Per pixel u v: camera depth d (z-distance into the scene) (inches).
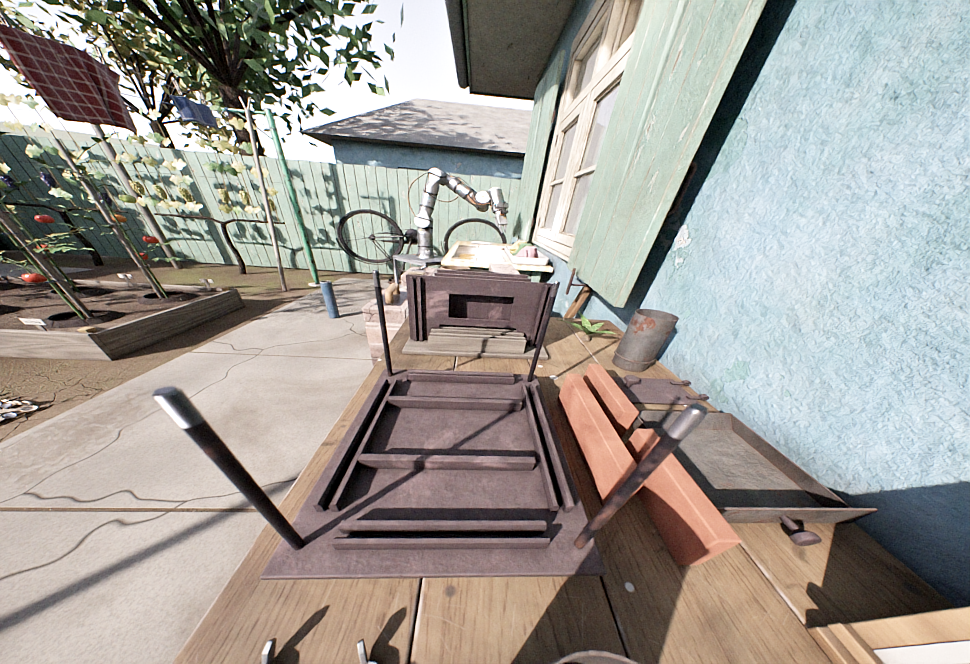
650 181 21.46
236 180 120.32
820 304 14.30
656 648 7.83
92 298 75.20
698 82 17.27
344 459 10.67
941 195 10.82
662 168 20.03
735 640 8.10
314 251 139.86
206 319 79.09
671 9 21.70
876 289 12.36
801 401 14.76
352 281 131.83
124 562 27.66
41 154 113.03
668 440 5.28
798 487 13.08
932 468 10.51
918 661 6.93
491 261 61.94
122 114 51.31
